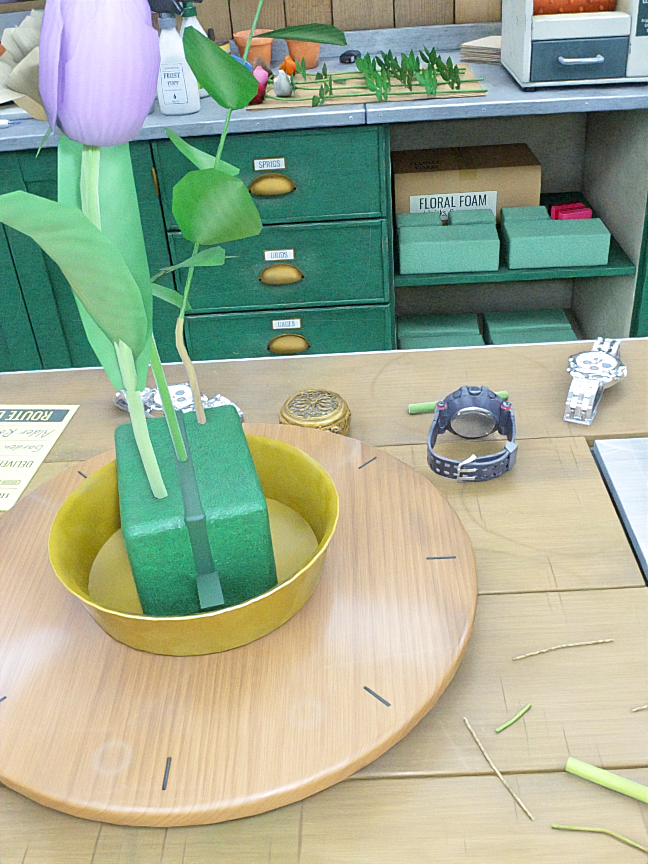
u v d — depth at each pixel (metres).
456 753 0.444
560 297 2.571
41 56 0.246
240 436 0.494
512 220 2.038
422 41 2.169
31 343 2.030
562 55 1.685
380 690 0.437
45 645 0.478
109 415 0.750
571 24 1.653
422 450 0.673
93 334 0.357
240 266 1.915
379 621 0.477
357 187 1.812
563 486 0.623
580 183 2.375
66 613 0.498
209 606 0.436
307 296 1.954
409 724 0.425
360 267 1.913
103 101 0.251
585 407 0.680
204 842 0.411
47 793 0.400
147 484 0.460
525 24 1.655
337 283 1.936
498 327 2.347
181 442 0.468
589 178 2.287
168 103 1.752
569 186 2.380
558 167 2.351
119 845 0.412
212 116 1.739
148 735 0.423
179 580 0.453
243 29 2.180
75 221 0.275
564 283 2.545
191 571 0.452
